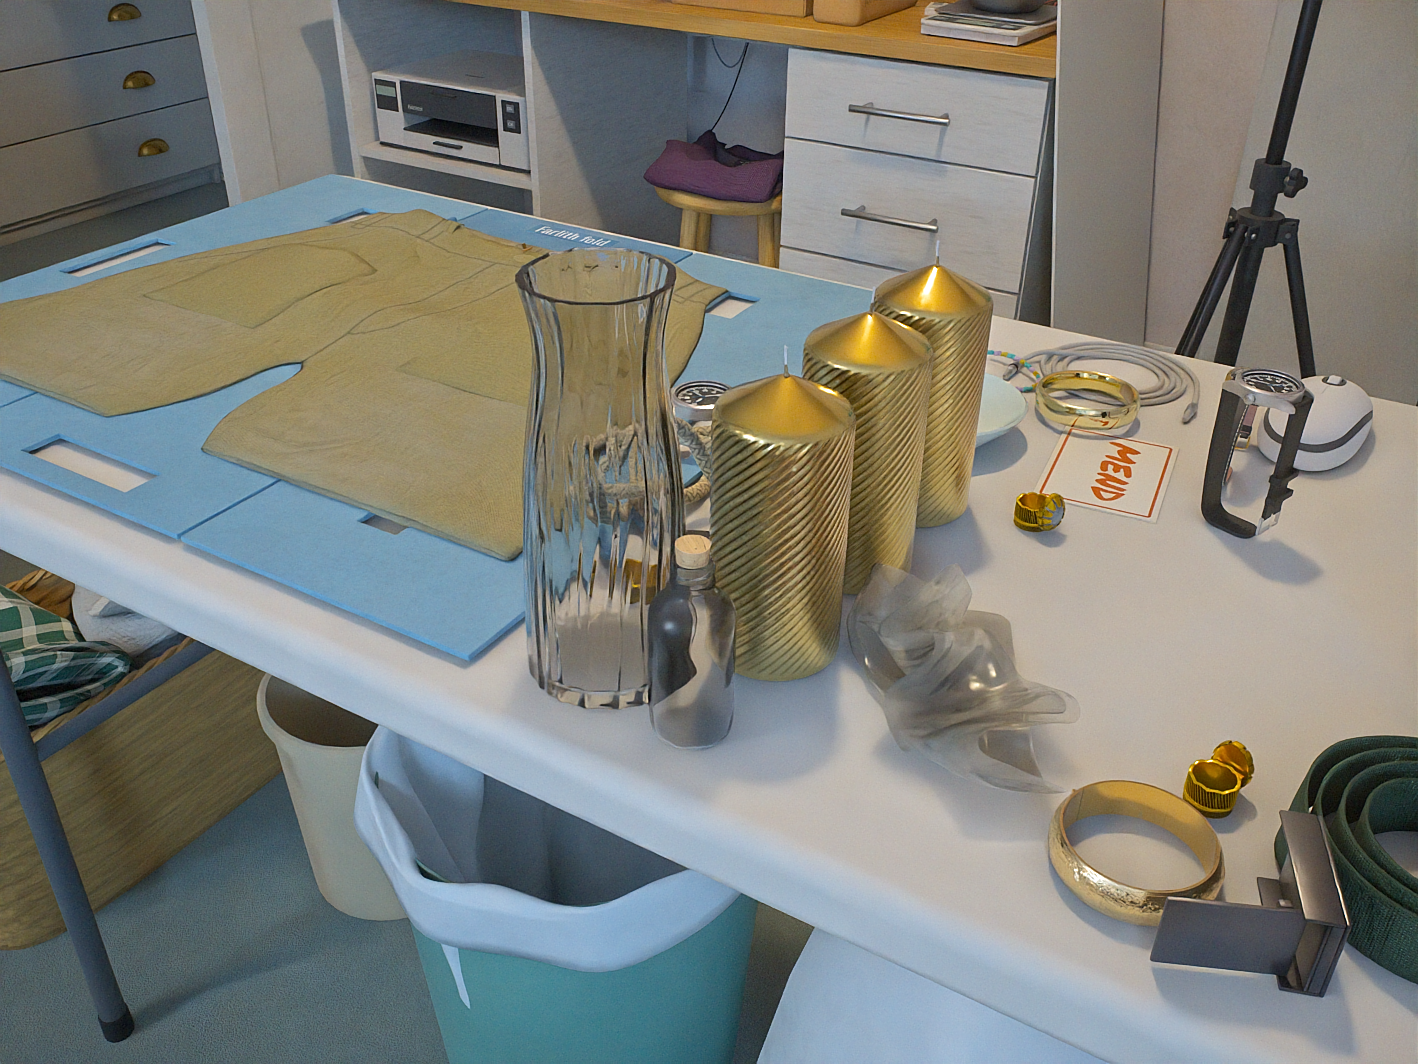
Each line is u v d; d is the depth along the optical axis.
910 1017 0.846
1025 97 1.899
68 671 1.309
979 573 0.707
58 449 0.818
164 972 1.366
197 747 1.466
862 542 0.669
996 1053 0.810
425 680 0.622
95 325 0.962
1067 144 1.923
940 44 1.922
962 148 1.984
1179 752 0.582
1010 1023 0.817
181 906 1.443
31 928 1.379
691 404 0.670
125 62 3.419
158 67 3.507
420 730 0.624
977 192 2.003
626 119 2.669
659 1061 1.083
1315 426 0.799
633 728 0.592
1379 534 0.747
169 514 0.738
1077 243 2.052
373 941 1.404
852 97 2.041
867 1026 0.874
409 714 0.623
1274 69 2.188
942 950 0.500
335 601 0.666
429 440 0.810
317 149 2.794
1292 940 0.463
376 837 1.019
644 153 2.763
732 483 0.576
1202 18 2.287
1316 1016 0.461
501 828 1.258
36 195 3.308
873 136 2.052
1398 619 0.674
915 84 1.978
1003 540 0.737
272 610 0.669
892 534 0.673
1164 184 2.448
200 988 1.349
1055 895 0.509
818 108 2.080
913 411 0.640
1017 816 0.546
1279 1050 0.449
